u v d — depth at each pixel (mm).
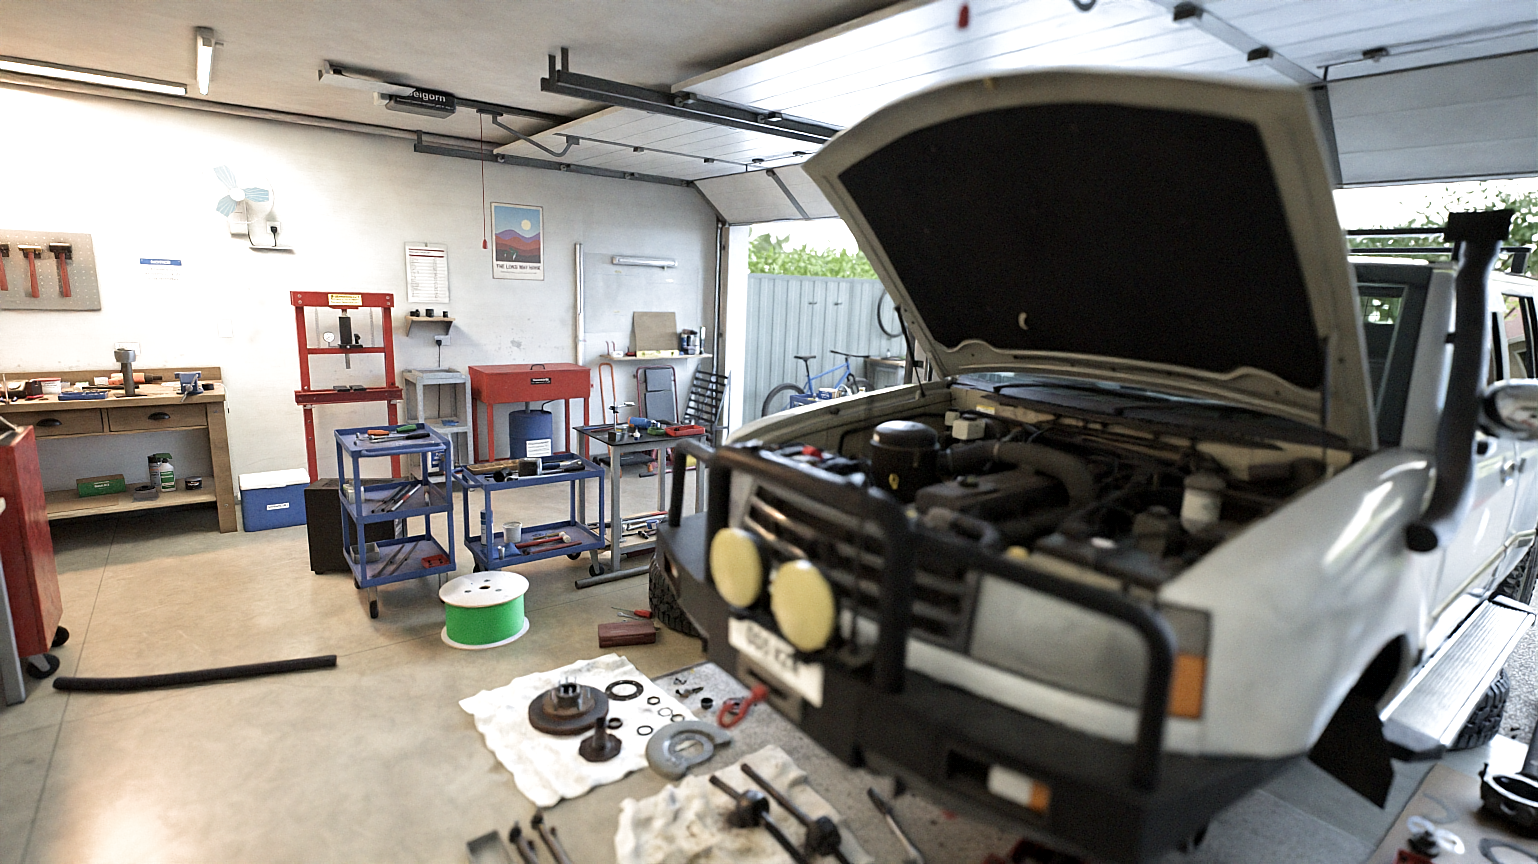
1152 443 2542
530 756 2589
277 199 5036
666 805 2356
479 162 5771
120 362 4242
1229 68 2819
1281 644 1407
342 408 5513
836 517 1903
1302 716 1430
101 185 4495
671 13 2802
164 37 3383
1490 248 2290
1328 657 1465
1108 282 2250
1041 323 2601
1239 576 1442
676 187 6844
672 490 2582
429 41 3275
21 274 4344
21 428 3038
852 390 8456
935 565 1779
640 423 4552
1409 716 2225
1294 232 1707
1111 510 2329
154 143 4605
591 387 6171
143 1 2916
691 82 3417
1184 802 1325
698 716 2917
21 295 4360
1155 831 1303
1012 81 1838
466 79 3901
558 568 4333
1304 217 1655
